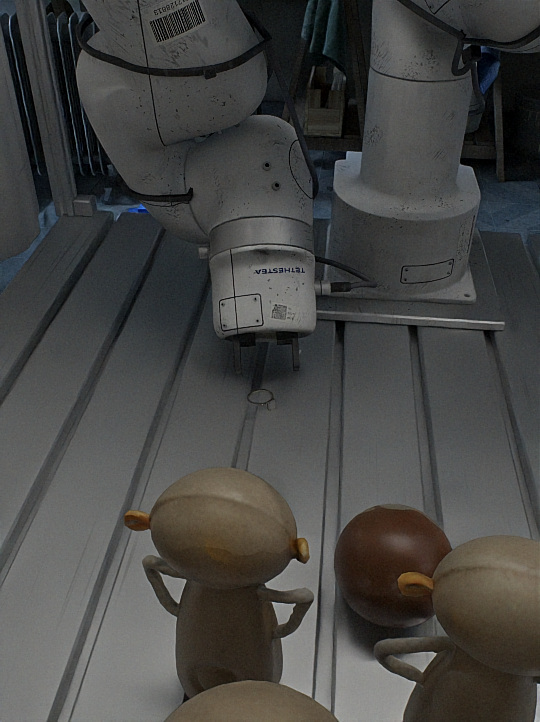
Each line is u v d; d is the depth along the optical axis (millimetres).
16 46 2348
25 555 395
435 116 518
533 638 215
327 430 478
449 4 441
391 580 324
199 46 405
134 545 401
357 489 436
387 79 515
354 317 578
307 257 491
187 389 512
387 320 576
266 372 528
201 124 444
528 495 448
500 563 223
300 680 338
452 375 526
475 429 479
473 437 473
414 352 569
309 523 414
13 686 335
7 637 356
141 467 458
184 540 243
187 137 462
